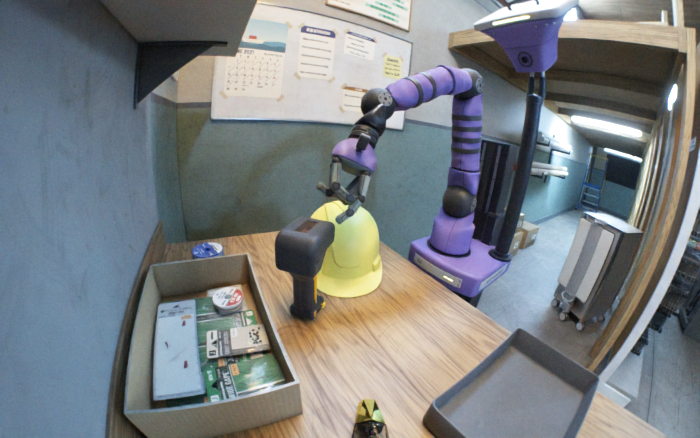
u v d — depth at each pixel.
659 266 0.790
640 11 1.899
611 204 5.799
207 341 0.343
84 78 0.171
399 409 0.299
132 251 0.374
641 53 0.726
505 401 0.294
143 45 0.345
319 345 0.410
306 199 1.518
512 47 0.581
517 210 0.734
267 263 0.645
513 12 0.511
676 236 0.638
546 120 2.994
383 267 0.691
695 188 0.472
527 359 0.373
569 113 2.917
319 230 0.423
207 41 0.419
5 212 0.067
